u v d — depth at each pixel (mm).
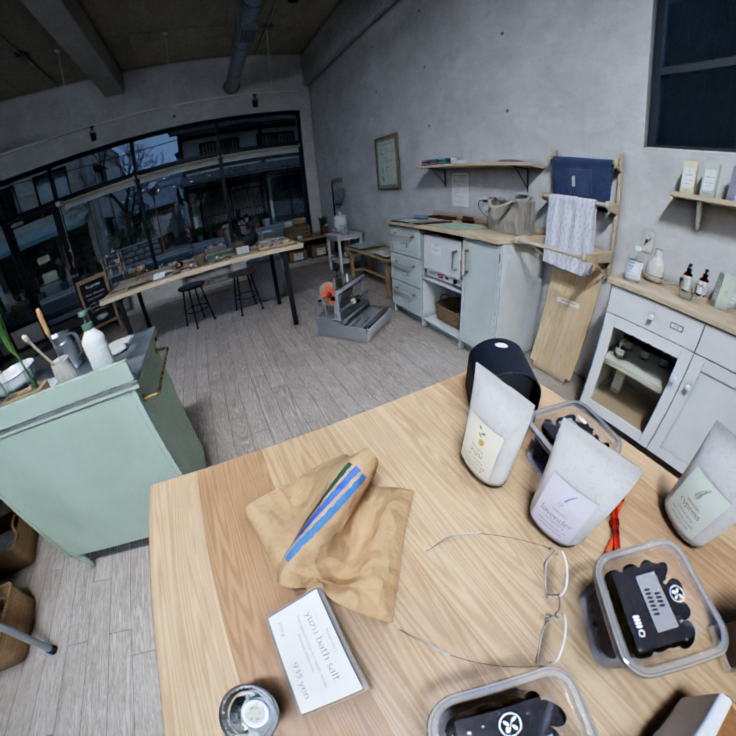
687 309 800
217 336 2848
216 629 235
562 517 268
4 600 554
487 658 199
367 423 515
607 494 226
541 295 1963
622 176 1118
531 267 1794
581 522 249
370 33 2231
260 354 2447
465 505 362
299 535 294
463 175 2182
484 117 1738
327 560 293
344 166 3887
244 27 1818
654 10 593
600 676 155
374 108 2790
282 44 3100
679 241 981
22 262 3023
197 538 334
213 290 4373
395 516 348
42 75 1858
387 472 424
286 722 160
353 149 3514
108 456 751
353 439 485
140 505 875
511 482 381
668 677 132
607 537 276
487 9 1204
